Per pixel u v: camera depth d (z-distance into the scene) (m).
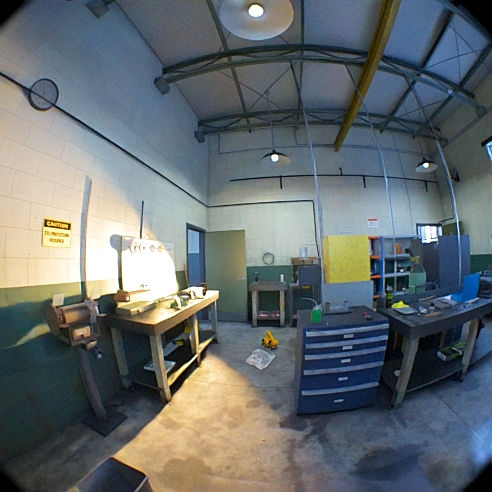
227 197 4.811
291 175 4.451
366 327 1.265
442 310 1.174
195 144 4.102
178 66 2.378
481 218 2.230
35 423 0.493
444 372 1.016
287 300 4.451
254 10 0.707
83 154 1.371
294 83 3.041
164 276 2.839
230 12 0.749
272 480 0.671
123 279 1.971
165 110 2.744
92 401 1.017
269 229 4.597
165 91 2.509
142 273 2.325
